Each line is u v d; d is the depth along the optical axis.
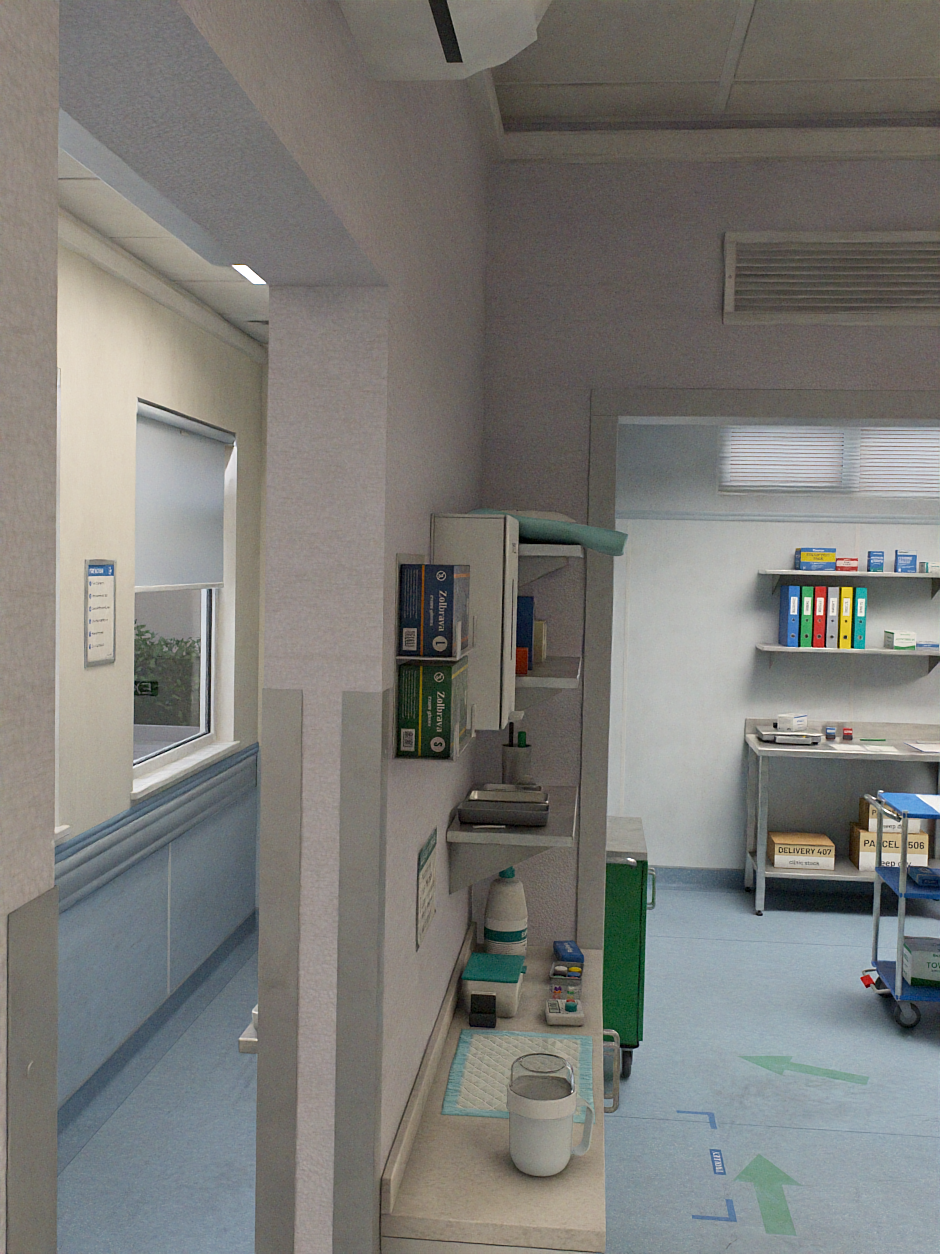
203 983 5.149
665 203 2.768
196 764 4.914
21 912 0.579
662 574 6.864
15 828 0.575
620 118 2.768
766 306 2.749
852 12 2.219
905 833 4.775
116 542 4.098
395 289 1.586
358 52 1.312
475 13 1.204
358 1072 1.588
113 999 4.180
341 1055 1.589
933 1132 3.953
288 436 1.559
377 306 1.540
